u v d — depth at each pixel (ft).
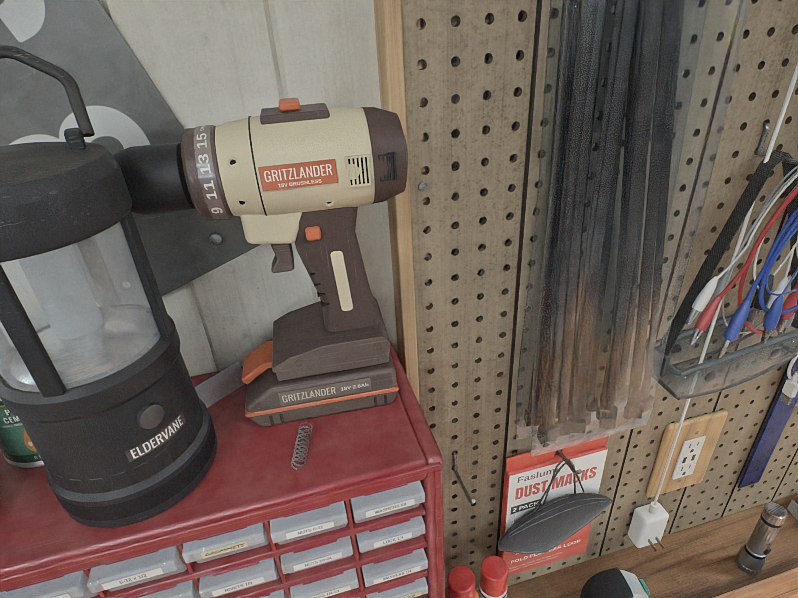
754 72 1.424
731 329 1.471
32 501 1.138
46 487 1.170
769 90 1.467
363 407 1.322
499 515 2.171
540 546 2.159
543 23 1.203
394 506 1.185
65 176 0.768
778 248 1.359
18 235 0.739
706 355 1.957
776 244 1.366
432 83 1.203
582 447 2.005
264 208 1.043
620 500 2.369
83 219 0.795
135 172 0.979
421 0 1.109
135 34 1.073
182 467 1.081
